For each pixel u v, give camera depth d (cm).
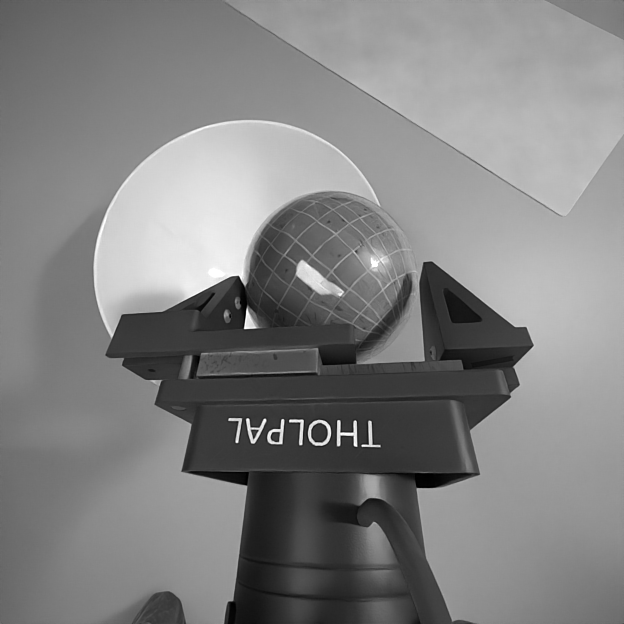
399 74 43.2
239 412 9.3
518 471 33.8
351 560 7.4
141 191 28.8
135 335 11.0
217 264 36.3
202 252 35.2
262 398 9.1
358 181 27.4
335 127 42.1
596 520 32.8
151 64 44.7
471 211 39.4
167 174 29.7
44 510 34.4
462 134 41.2
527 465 33.9
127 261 28.9
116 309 26.6
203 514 33.9
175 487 34.4
